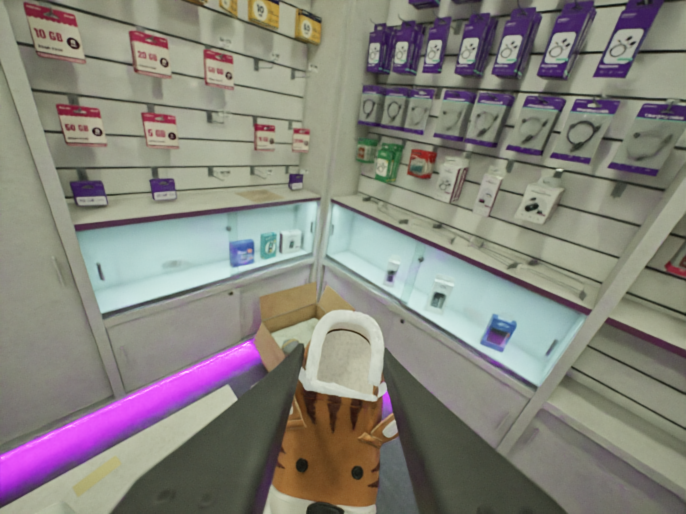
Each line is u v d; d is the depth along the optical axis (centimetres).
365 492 16.2
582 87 90.7
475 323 134.4
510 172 110.1
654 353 93.0
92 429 118.8
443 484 8.2
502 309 124.4
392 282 154.2
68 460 108.2
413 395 12.7
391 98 125.9
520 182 108.7
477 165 118.2
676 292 86.4
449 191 115.6
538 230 108.1
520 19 86.1
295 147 143.6
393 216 140.1
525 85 100.9
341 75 130.4
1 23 63.1
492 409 115.8
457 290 137.5
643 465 84.5
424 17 119.7
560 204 102.5
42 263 87.2
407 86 131.8
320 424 16.0
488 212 106.5
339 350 21.9
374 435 16.3
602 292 86.5
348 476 16.0
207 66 103.5
